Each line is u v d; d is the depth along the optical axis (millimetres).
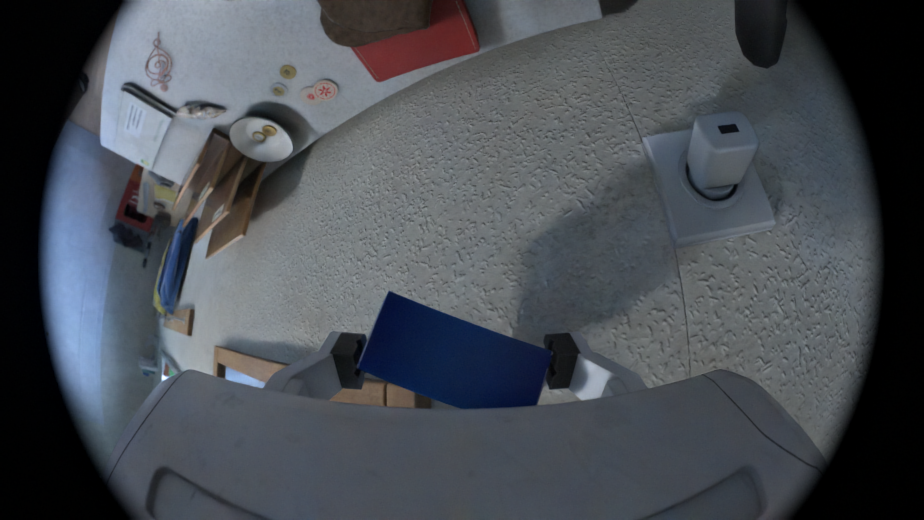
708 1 172
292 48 243
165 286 734
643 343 156
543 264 203
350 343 107
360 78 304
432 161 285
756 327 118
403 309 104
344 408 66
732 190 144
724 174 124
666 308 154
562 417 64
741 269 133
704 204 146
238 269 475
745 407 51
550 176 219
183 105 267
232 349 414
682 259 156
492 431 61
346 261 305
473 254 232
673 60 187
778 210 122
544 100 242
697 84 172
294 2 189
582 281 186
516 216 224
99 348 848
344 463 50
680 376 138
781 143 124
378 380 226
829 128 90
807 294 99
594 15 215
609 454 51
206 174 400
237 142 349
